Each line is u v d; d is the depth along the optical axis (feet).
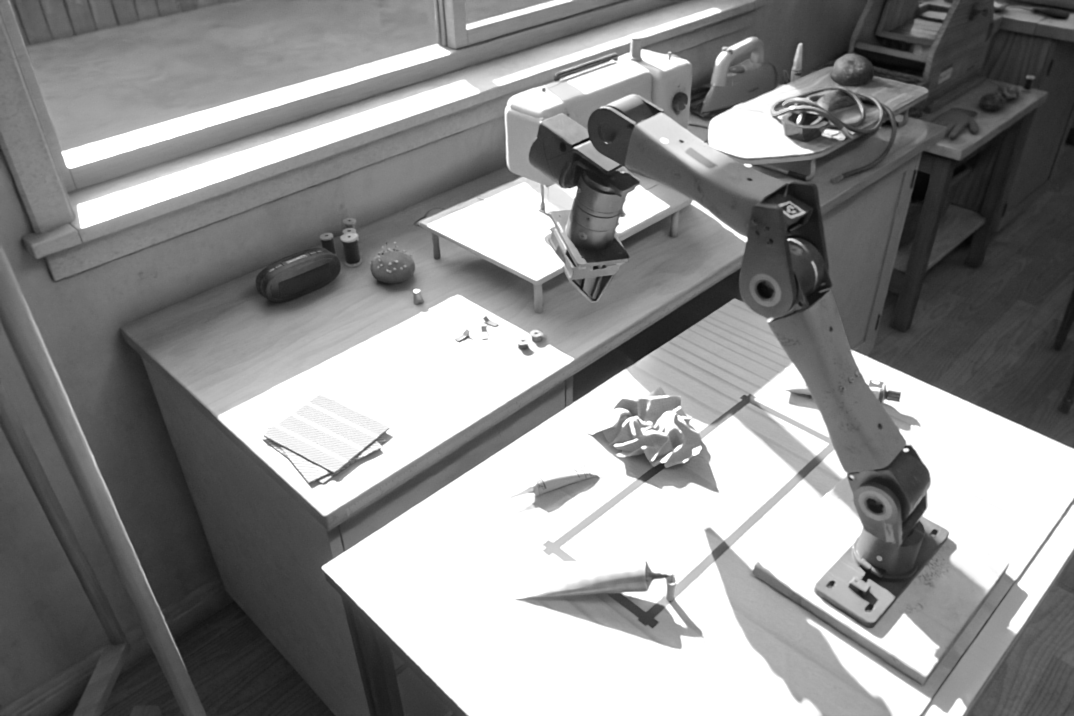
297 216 5.348
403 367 4.384
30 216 4.196
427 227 5.108
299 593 4.604
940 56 8.097
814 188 2.902
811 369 3.003
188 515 5.682
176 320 4.788
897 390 4.252
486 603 3.258
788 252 2.827
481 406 4.116
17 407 4.573
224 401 4.188
